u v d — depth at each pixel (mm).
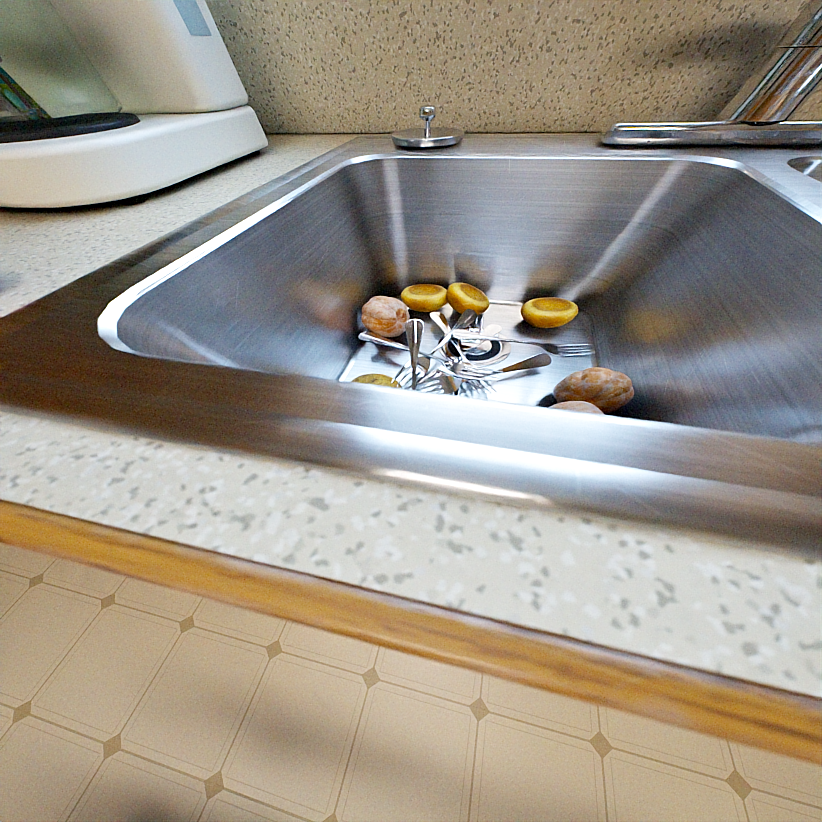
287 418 68
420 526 54
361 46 250
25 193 159
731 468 57
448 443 63
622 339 269
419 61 252
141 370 81
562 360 310
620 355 265
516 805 521
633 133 215
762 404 138
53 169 151
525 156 228
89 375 80
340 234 245
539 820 511
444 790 534
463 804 524
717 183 205
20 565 799
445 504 57
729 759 547
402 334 347
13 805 539
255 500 58
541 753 559
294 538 54
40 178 153
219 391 75
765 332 146
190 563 51
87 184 162
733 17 204
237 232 149
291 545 53
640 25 214
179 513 57
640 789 528
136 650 676
